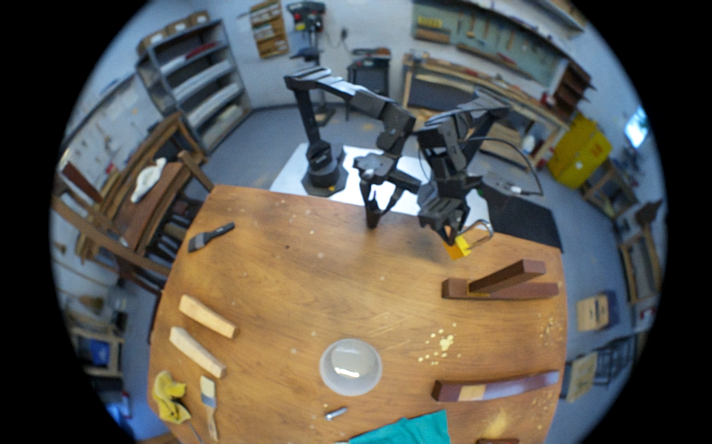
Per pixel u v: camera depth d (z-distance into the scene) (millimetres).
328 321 350
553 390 176
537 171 1698
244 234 454
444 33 1041
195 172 518
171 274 385
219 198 526
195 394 218
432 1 743
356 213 477
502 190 181
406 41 1267
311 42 1258
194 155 1657
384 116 284
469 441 173
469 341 310
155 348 254
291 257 421
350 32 1274
